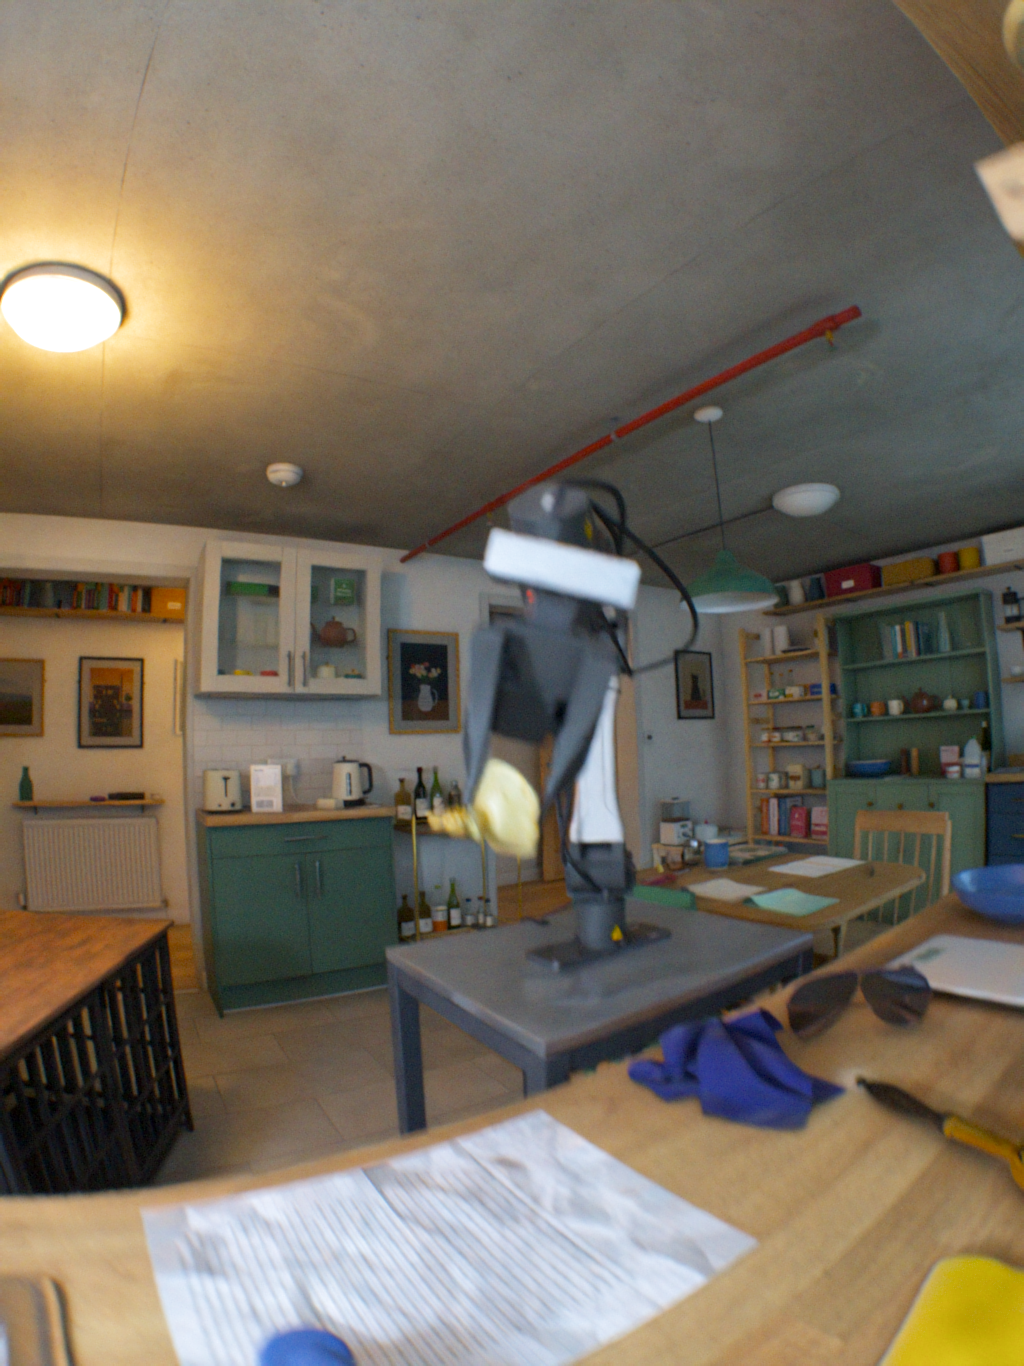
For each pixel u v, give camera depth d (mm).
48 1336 157
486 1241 298
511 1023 582
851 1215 278
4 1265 199
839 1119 385
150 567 2937
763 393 1975
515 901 4810
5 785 3487
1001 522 3101
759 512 3111
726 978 676
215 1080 1983
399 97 882
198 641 2892
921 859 3267
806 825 4148
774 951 732
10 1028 883
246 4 627
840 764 4221
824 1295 218
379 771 3505
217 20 646
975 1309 159
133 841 3835
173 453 2240
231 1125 1700
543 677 436
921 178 969
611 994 645
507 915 4406
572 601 409
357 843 2977
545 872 5462
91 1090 1111
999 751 3175
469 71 833
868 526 3314
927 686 3667
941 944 665
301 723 3289
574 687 435
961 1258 201
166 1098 1493
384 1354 205
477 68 827
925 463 2432
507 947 827
